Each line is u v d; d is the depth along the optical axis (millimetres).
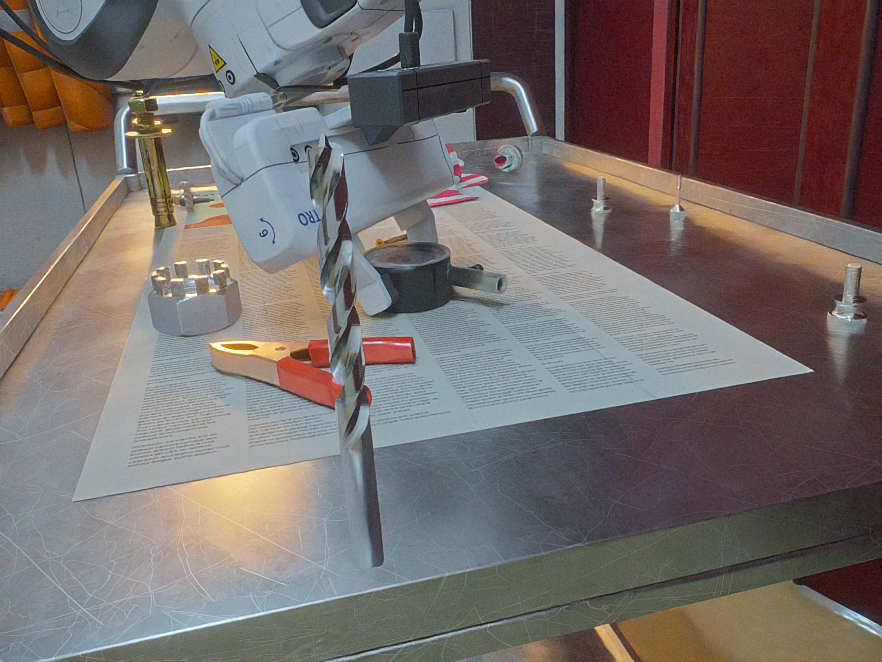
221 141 383
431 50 2173
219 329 452
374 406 348
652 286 484
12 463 318
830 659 1298
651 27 1834
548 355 391
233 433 331
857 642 1330
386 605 205
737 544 230
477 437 317
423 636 212
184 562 250
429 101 404
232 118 396
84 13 445
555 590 219
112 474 305
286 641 201
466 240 618
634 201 720
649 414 327
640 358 381
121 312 496
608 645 1035
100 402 369
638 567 224
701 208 678
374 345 387
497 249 587
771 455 291
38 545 264
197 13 431
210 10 424
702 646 1341
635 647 1348
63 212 2088
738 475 280
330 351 216
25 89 1829
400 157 494
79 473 308
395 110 379
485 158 1016
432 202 754
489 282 449
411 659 214
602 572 221
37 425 350
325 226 202
